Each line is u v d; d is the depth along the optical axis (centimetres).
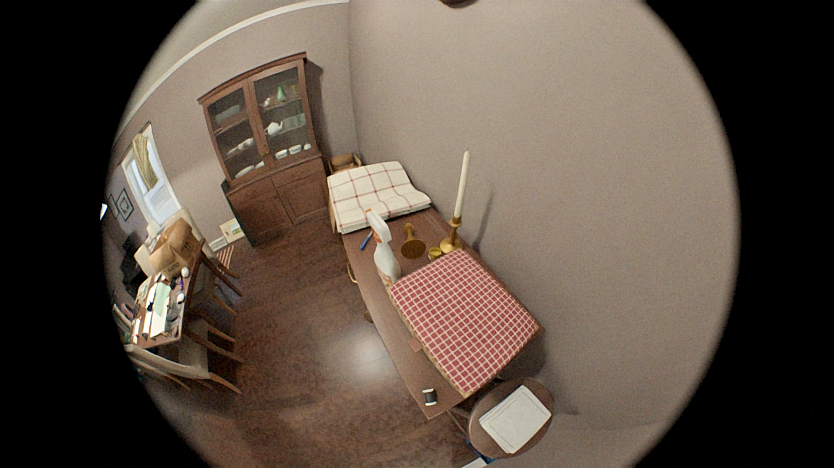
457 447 58.0
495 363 27.2
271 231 178.7
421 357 42.7
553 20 13.4
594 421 20.9
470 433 31.3
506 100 37.2
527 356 60.6
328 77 144.6
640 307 18.2
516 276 57.6
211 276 90.5
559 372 43.6
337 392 84.7
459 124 56.6
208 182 121.8
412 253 66.0
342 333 118.7
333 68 139.7
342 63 140.4
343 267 163.8
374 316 51.3
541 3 11.7
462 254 47.0
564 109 25.6
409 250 65.0
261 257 164.3
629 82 9.6
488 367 26.7
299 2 53.0
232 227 172.6
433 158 79.4
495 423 31.9
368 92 122.4
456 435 65.5
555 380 45.4
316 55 118.4
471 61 38.8
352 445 55.4
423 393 35.1
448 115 59.2
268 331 107.4
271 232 179.3
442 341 31.0
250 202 144.0
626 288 22.4
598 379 26.6
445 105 58.1
